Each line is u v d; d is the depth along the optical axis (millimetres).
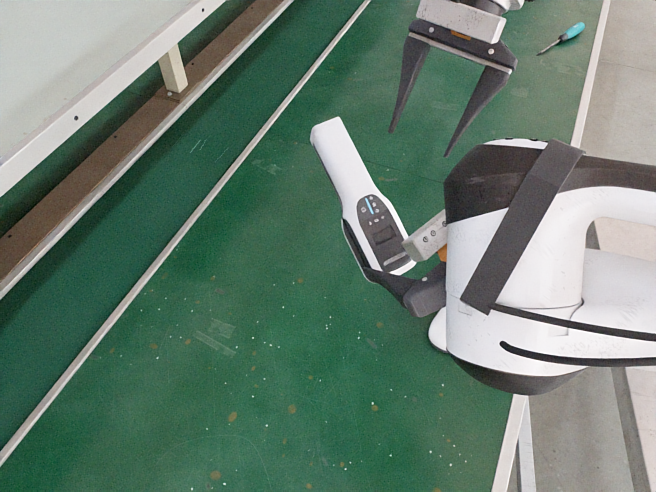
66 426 799
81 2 940
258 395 828
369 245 648
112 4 935
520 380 350
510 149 343
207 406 817
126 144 1192
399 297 560
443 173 1140
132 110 1290
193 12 928
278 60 1422
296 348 879
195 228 1047
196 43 1480
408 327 902
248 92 1332
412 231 1037
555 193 319
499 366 350
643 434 780
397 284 574
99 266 990
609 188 323
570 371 365
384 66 1400
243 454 771
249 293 949
